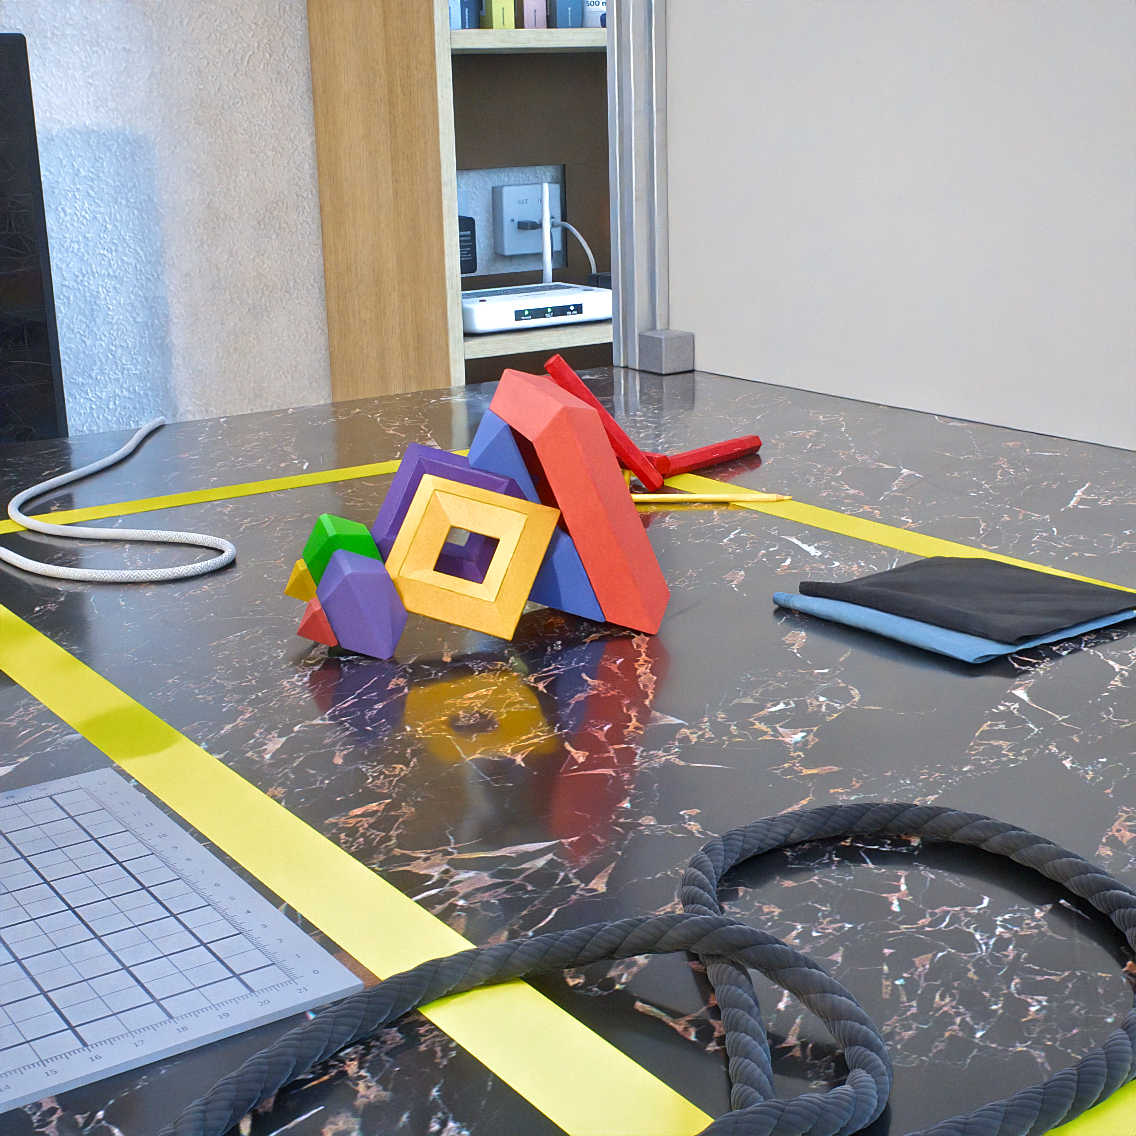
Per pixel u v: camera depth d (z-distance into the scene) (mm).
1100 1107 466
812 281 1510
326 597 840
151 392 2053
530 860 623
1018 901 582
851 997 498
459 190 2180
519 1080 485
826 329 1505
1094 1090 459
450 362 1894
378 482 1229
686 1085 481
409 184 1903
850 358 1486
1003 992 525
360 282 2039
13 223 1742
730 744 726
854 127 1438
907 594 873
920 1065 488
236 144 2048
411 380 1973
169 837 643
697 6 1577
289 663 845
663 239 1664
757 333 1582
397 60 1880
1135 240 1228
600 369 1688
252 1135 464
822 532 1060
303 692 804
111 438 1414
